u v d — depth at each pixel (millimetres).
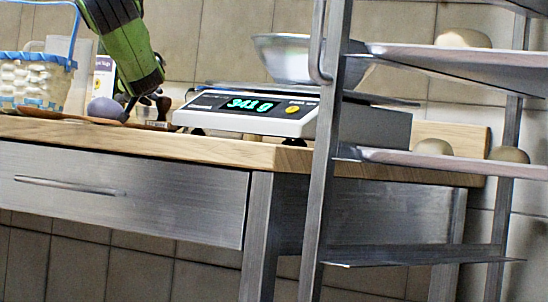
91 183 2124
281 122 2022
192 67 2883
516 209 2398
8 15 3257
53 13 3159
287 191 1956
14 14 3244
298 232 1991
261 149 1886
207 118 2120
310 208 1827
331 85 1819
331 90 1819
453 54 1739
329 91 1820
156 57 2290
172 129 2525
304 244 1829
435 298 2409
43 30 3176
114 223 2088
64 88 2488
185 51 2898
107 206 2100
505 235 2343
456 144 2455
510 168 1684
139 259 2941
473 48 1716
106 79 2716
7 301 3194
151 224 2041
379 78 2594
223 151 1927
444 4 2516
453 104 2491
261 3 2781
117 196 2038
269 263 1922
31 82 2417
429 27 2533
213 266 2813
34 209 2201
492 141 2437
